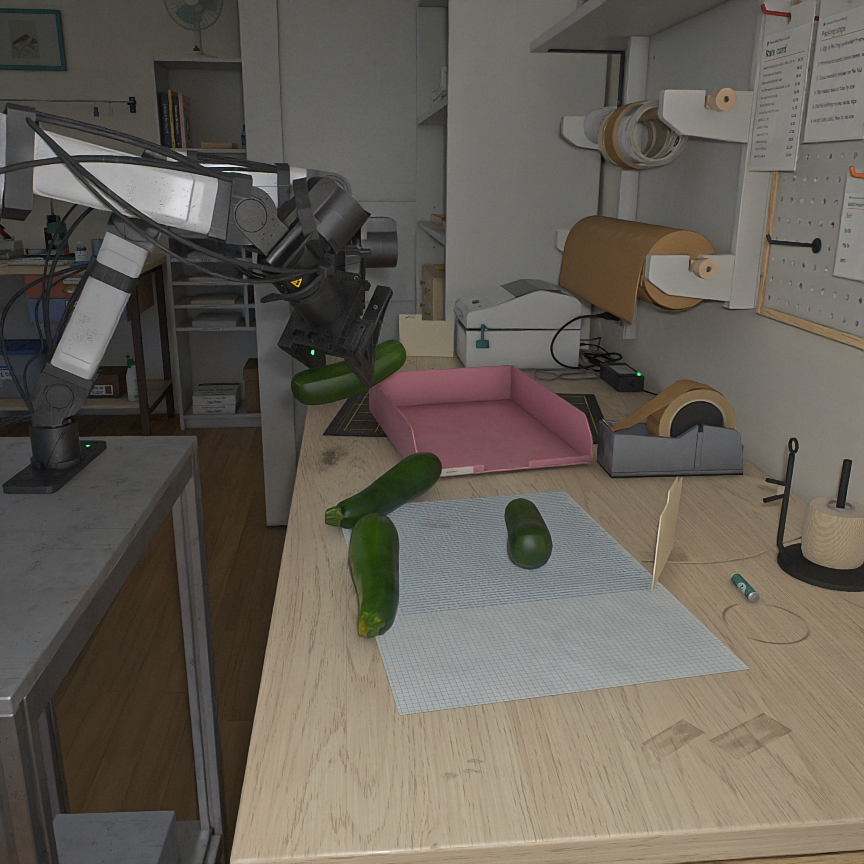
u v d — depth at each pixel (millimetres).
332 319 944
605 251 1374
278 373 3021
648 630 756
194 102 4221
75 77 4152
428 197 2737
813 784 567
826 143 980
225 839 1550
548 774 574
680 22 1415
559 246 1658
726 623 770
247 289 4226
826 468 1035
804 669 699
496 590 827
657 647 729
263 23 2681
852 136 854
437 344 1879
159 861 1332
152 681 2225
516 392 1445
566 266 1599
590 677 685
